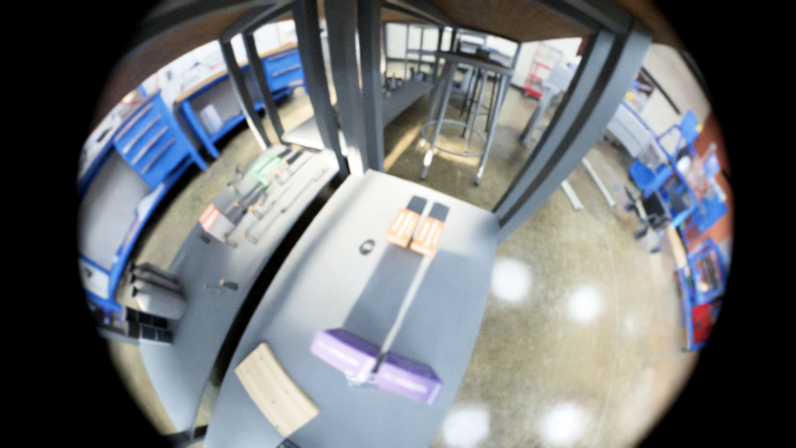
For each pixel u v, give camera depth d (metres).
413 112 1.430
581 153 0.236
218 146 1.192
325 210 0.527
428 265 0.446
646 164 0.416
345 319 0.355
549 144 0.353
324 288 0.393
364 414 0.223
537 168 0.425
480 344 0.486
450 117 1.424
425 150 1.080
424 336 0.344
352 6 0.197
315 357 0.292
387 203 0.554
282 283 0.384
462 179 0.944
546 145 0.360
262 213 0.505
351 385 0.251
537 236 0.753
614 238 0.760
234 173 0.925
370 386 0.254
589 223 0.826
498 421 0.293
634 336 0.321
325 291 0.389
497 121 1.513
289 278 0.395
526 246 0.719
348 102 0.385
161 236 0.538
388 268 0.436
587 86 0.190
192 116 0.616
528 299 0.574
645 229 0.651
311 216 0.756
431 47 3.169
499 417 0.303
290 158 0.679
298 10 0.184
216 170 0.954
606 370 0.284
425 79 1.562
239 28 0.203
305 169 0.636
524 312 0.544
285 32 2.304
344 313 0.363
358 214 0.525
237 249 0.418
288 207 0.526
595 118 0.172
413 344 0.332
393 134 1.177
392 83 1.178
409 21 0.970
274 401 0.190
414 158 1.024
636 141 0.341
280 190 0.568
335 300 0.379
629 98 1.387
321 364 0.284
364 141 0.529
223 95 1.043
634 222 0.887
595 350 0.375
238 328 0.423
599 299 0.527
